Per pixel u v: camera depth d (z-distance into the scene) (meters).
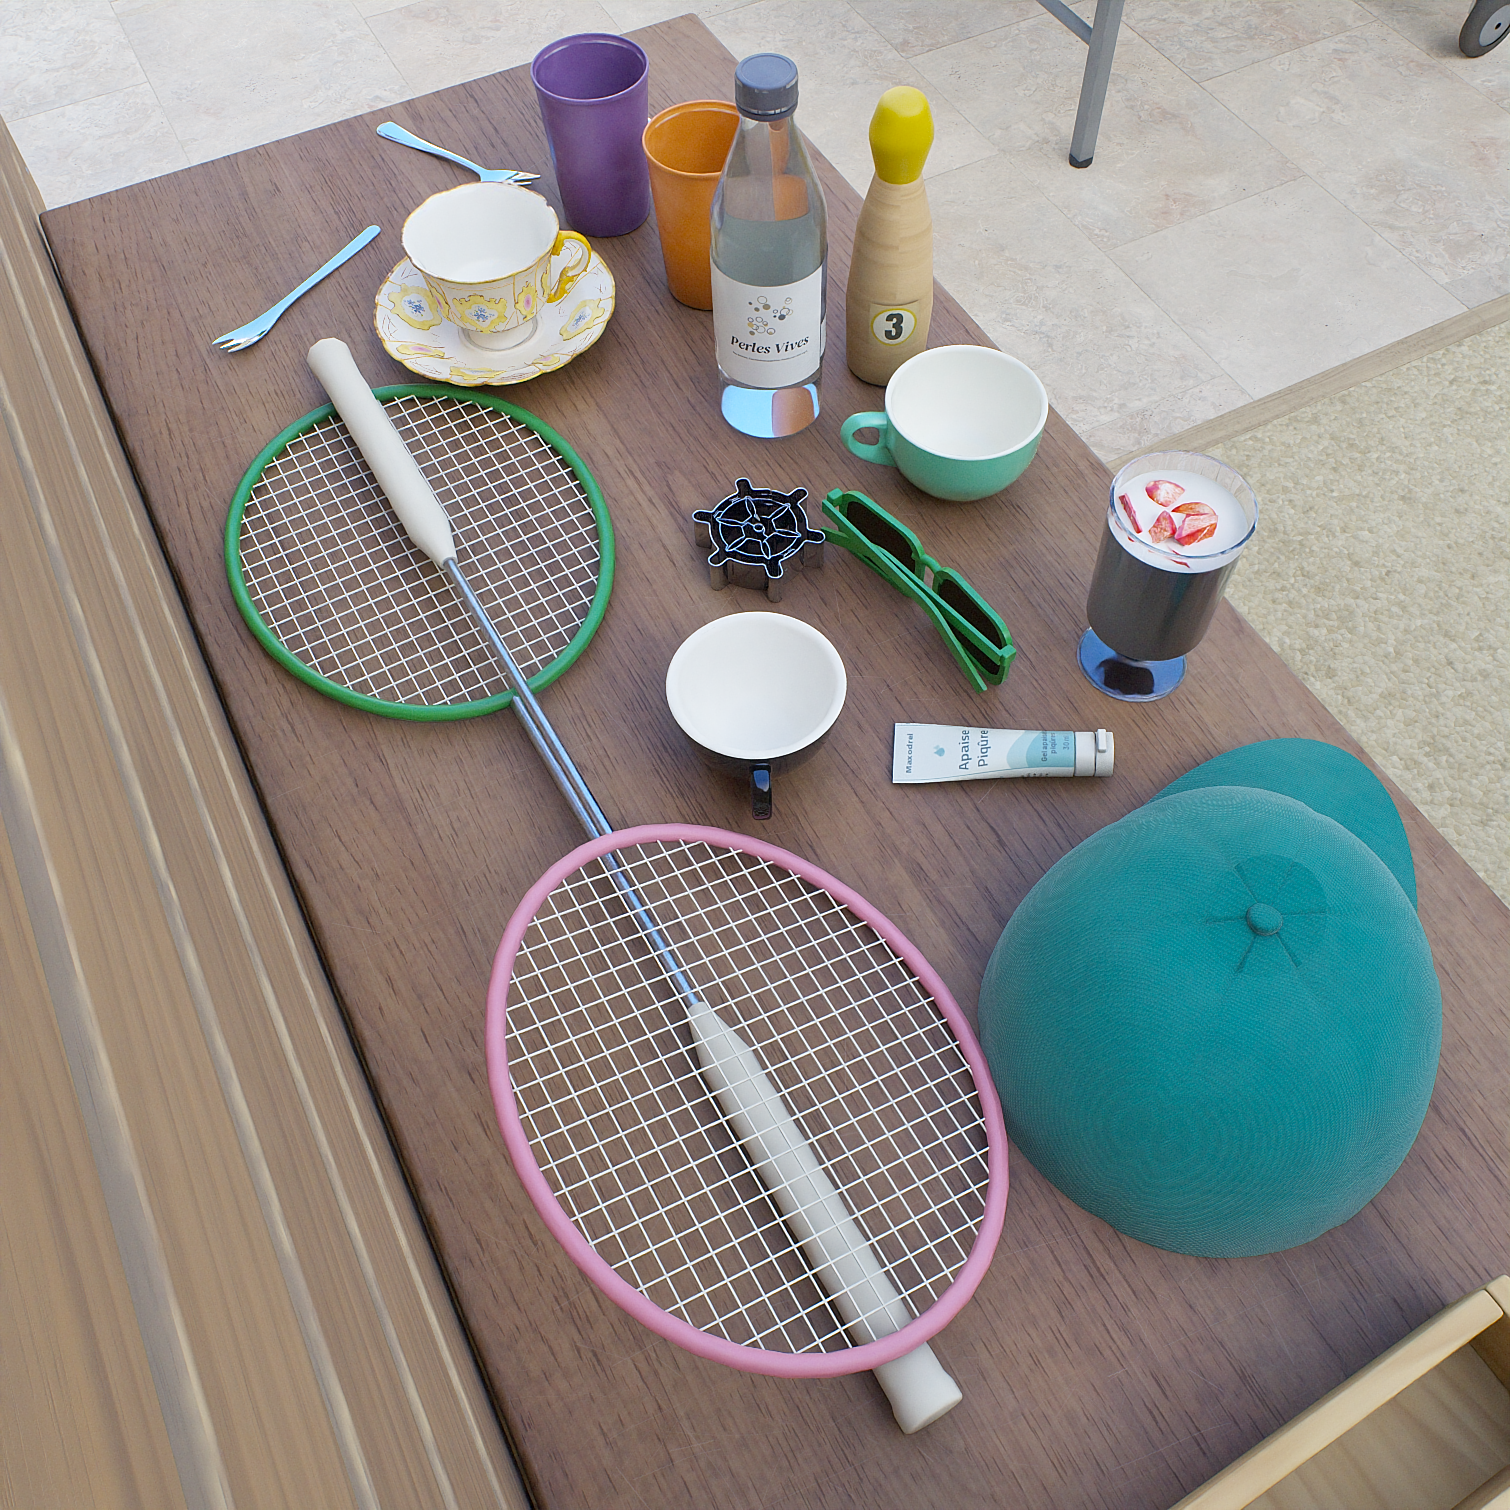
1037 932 0.600
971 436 0.839
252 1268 0.287
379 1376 0.369
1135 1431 0.557
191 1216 0.260
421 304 0.902
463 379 0.852
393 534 0.818
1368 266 2.222
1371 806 0.683
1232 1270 0.588
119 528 0.654
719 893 0.688
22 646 0.333
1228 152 2.386
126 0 2.713
